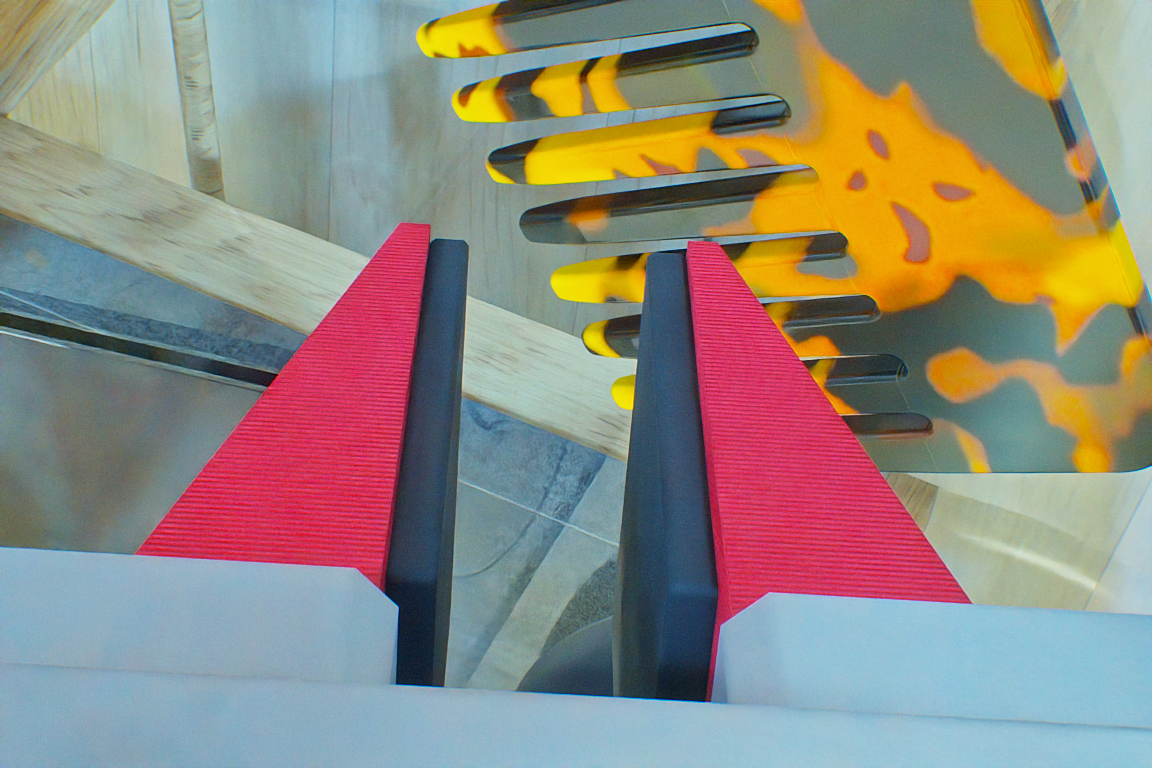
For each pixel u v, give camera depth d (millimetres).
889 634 71
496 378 833
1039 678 69
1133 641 72
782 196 204
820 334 214
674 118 207
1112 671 70
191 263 867
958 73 184
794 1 187
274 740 51
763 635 71
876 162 195
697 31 1230
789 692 68
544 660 275
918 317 206
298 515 83
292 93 1427
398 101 1385
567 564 780
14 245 841
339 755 51
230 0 1393
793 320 215
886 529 85
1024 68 181
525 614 809
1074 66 1128
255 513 83
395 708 52
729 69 196
